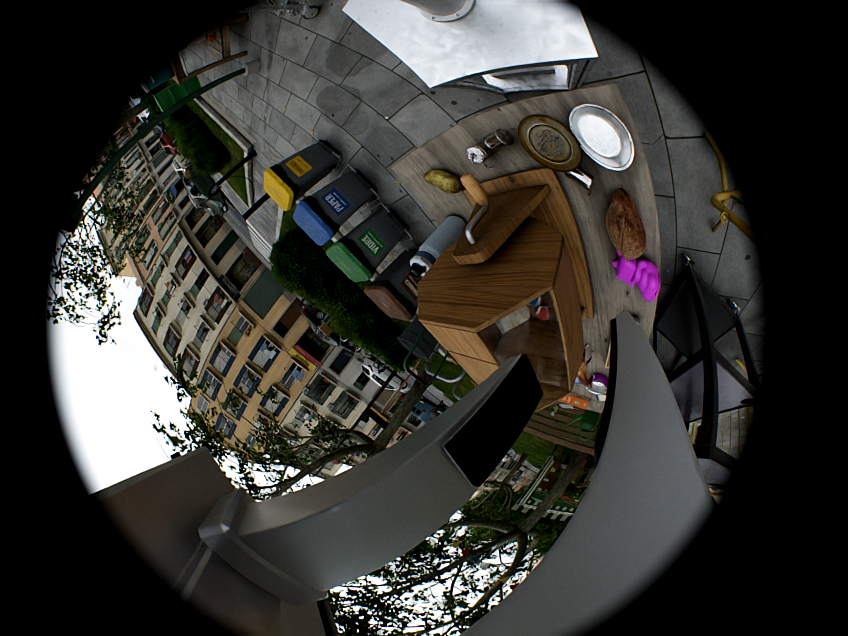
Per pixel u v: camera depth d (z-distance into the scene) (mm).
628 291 328
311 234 1740
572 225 343
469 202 522
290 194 1327
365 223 1752
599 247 335
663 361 701
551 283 224
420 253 542
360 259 1736
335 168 1567
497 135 254
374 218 1786
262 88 549
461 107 674
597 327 517
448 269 403
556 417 1965
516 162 328
